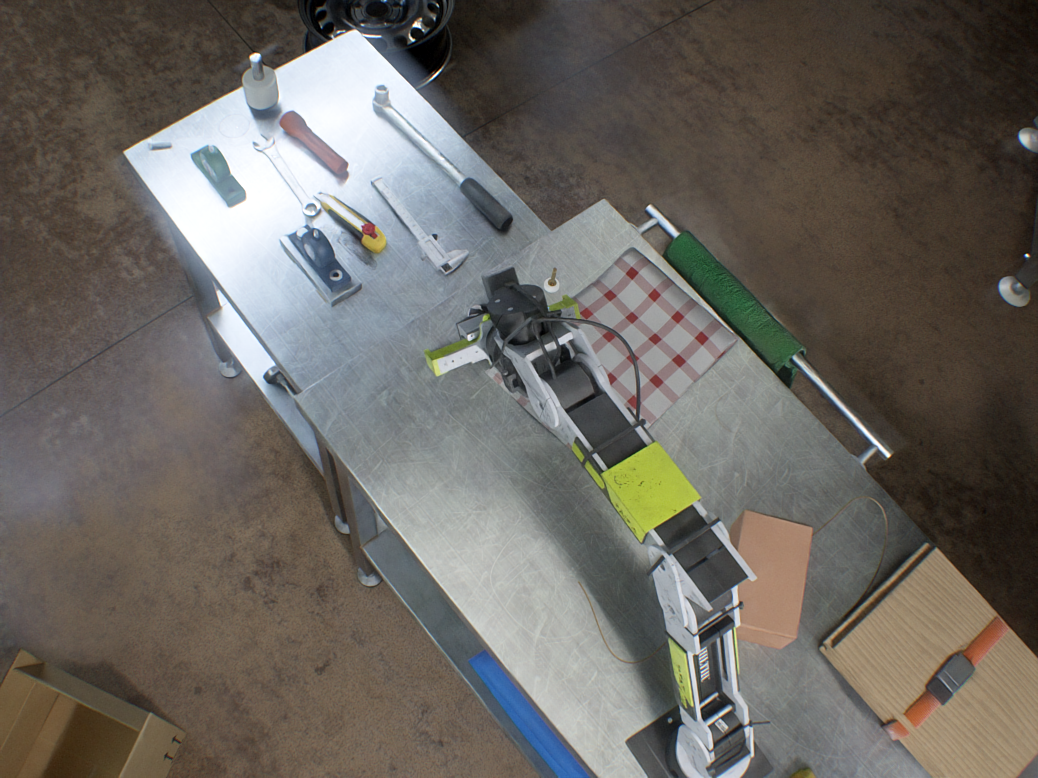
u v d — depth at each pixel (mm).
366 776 2101
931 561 1396
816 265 2782
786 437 1536
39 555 2239
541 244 1649
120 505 2312
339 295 1645
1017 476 2550
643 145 2911
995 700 1313
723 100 3019
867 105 3071
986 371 2683
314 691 2171
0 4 2971
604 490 1043
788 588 1357
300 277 1676
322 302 1659
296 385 1595
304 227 1680
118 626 2188
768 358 1636
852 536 1474
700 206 2833
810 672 1379
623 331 1585
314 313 1649
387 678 2199
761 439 1531
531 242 1746
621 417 1062
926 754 1283
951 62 3202
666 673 1364
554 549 1428
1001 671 1332
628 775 1299
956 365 2682
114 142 2764
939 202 2928
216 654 2185
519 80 2980
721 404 1551
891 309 2741
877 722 1354
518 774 2132
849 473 1519
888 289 2770
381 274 1692
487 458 1479
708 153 2921
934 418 2604
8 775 1968
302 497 2364
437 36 2892
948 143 3037
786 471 1511
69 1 2993
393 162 1796
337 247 1708
